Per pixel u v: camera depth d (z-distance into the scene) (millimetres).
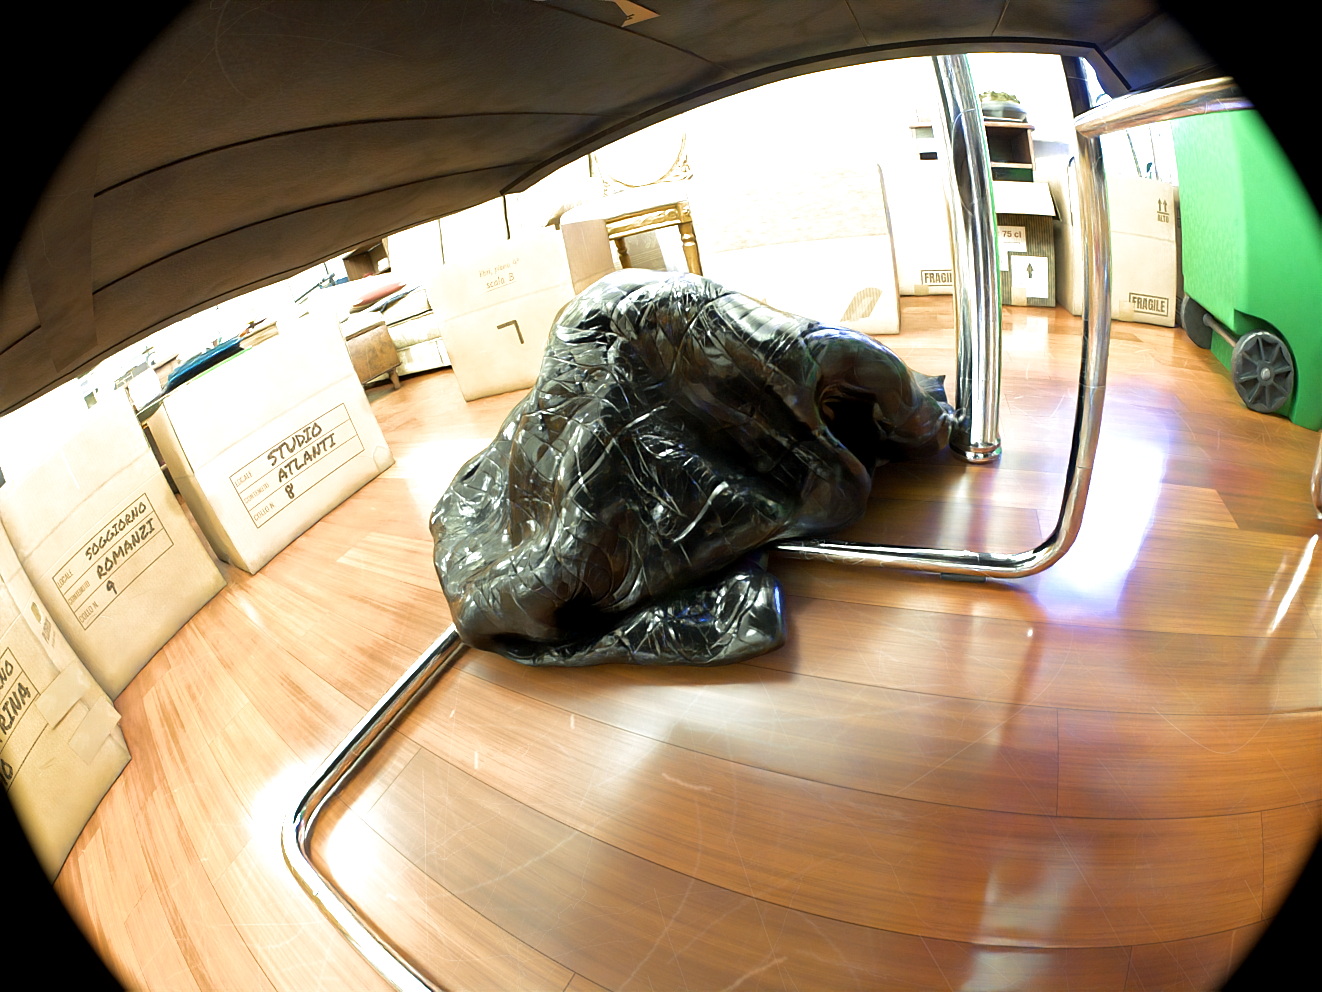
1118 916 160
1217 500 395
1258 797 153
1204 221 517
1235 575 308
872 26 152
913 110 1817
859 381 449
